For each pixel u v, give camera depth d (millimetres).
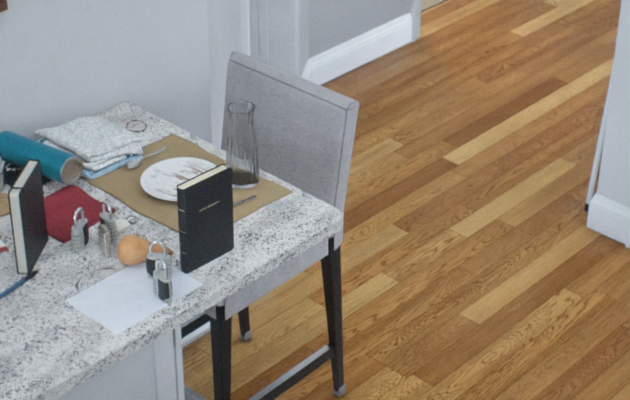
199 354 4064
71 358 2616
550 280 4435
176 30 3622
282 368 4012
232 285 2856
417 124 5368
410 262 4513
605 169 4593
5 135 3217
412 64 5848
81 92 3438
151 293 2807
